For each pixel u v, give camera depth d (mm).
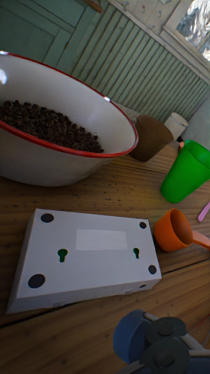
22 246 172
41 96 290
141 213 298
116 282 182
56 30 1170
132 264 205
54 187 238
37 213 183
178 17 1881
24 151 182
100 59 1792
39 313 152
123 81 2021
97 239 201
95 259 185
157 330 75
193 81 2446
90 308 174
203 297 258
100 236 205
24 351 134
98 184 286
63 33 1194
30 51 1179
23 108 255
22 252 165
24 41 1139
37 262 156
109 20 1641
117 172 333
